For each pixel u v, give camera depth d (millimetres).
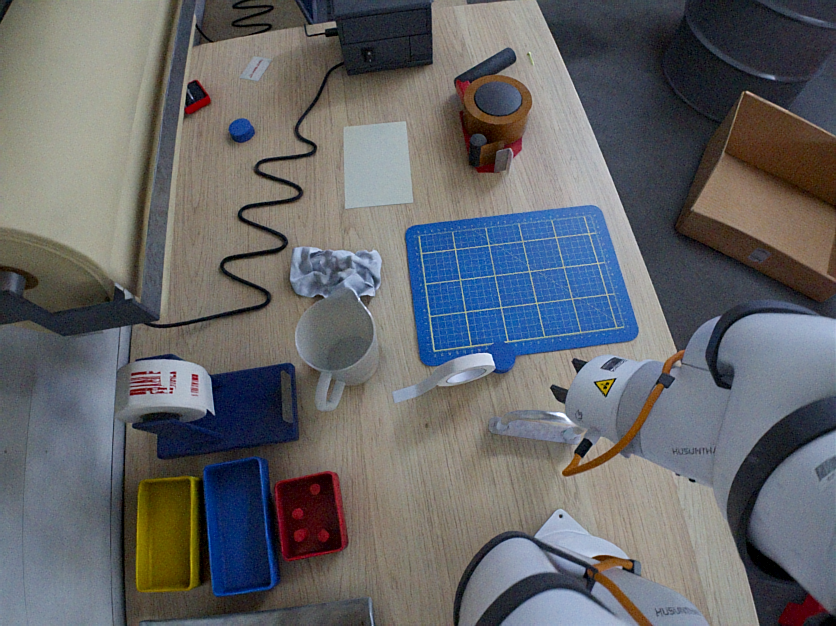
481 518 549
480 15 890
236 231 706
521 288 661
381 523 548
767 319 246
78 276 339
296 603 514
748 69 1677
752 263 1652
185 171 753
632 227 1739
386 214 714
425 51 800
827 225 1735
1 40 326
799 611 1169
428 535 542
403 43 778
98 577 481
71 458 484
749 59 1650
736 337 259
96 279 348
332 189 733
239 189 736
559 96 803
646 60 2089
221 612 509
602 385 379
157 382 442
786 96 1767
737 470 217
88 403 532
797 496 167
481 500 557
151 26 459
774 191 1797
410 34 764
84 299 371
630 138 1905
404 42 776
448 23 881
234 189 736
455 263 677
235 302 660
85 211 324
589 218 704
